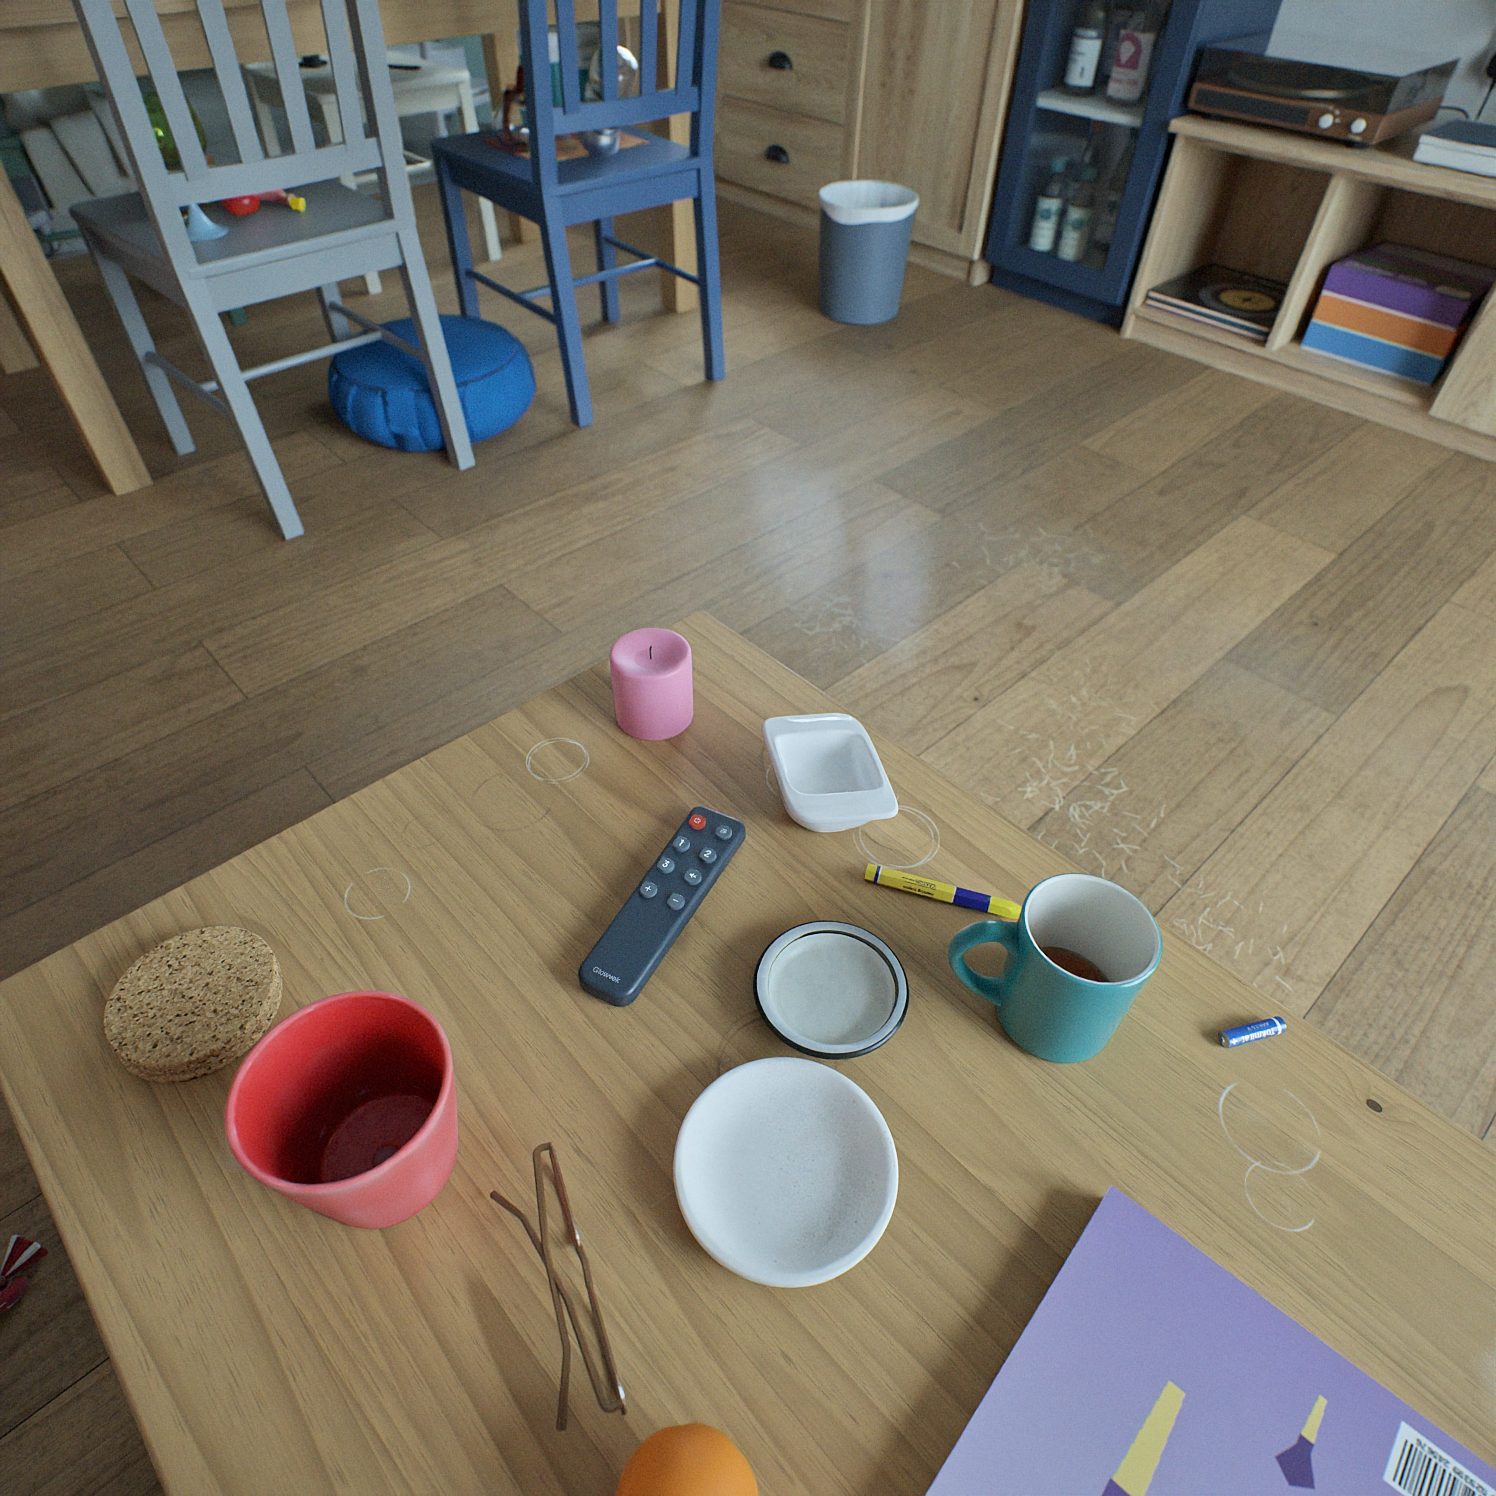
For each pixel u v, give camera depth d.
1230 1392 0.458
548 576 1.676
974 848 0.716
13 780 1.315
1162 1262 0.498
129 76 1.268
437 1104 0.471
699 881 0.669
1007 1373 0.462
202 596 1.619
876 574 1.697
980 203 2.558
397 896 0.676
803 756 0.741
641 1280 0.504
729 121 3.047
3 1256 0.891
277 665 1.495
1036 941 0.622
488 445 2.007
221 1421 0.458
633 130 2.079
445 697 1.449
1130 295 2.449
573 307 1.921
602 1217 0.526
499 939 0.652
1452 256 2.193
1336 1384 0.461
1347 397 2.169
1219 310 2.306
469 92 2.518
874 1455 0.453
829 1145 0.550
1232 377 2.306
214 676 1.474
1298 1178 0.547
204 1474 0.443
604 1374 0.474
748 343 2.402
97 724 1.395
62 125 1.996
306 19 1.664
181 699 1.436
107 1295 0.495
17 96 2.085
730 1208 0.524
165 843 1.241
